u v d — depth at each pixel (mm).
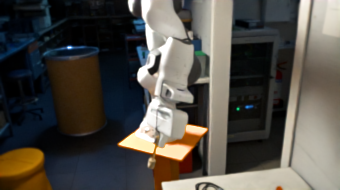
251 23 2659
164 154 1329
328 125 933
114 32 7324
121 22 7281
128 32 7608
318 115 979
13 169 1998
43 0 5141
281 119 3533
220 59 2098
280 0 2992
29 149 2247
